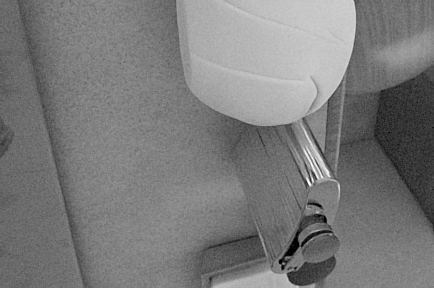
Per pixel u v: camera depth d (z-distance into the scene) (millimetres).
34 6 316
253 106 295
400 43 824
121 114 388
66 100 365
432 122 1508
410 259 1589
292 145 355
